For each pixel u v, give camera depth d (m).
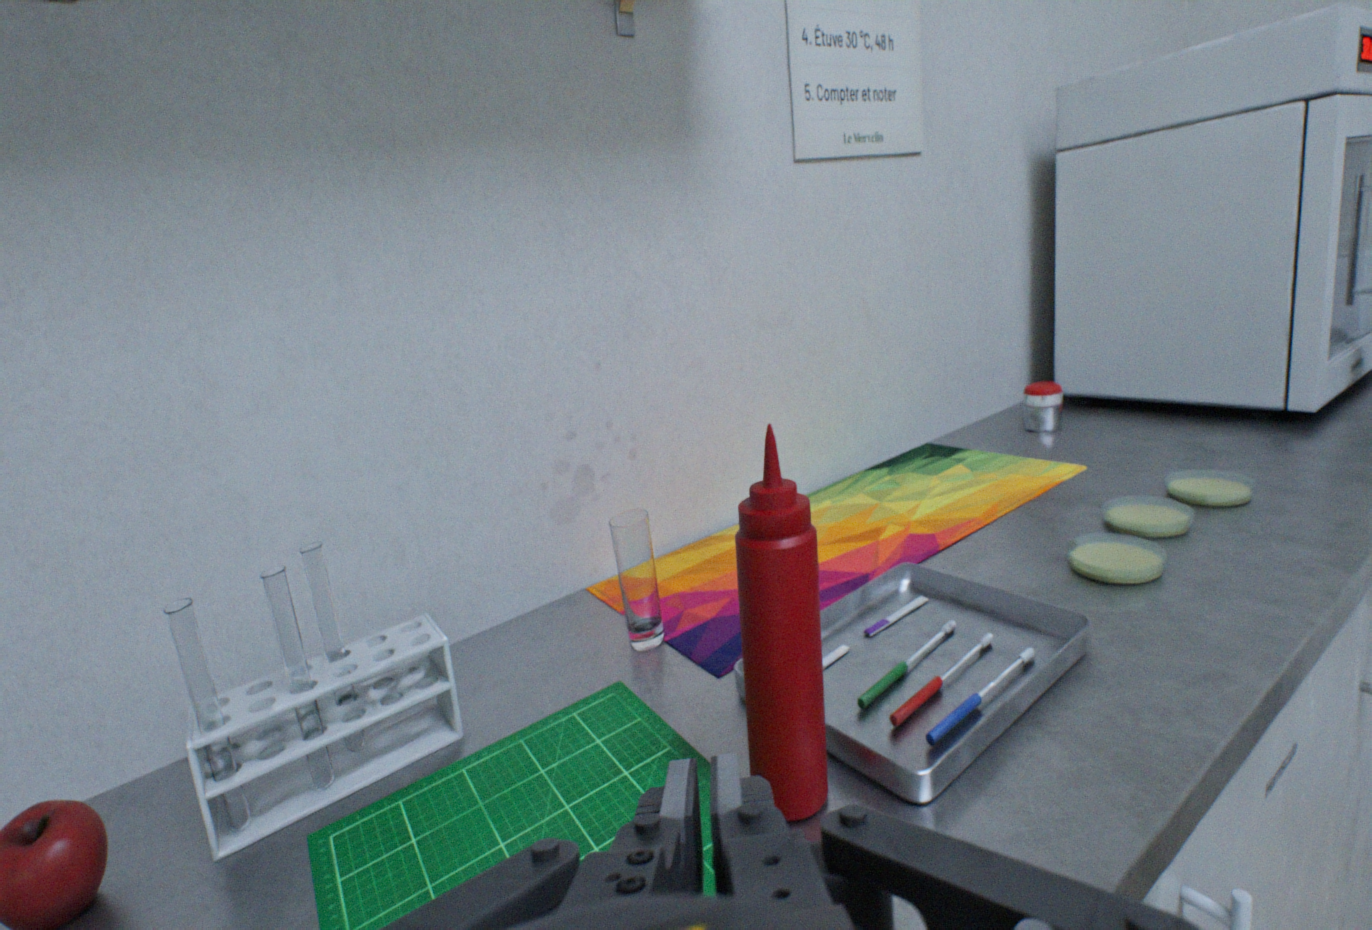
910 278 1.193
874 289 1.143
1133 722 0.516
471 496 0.787
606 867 0.104
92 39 0.567
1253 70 1.034
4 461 0.562
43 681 0.589
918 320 1.216
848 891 0.117
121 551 0.610
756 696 0.463
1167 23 1.643
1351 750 0.904
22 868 0.447
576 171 0.821
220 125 0.621
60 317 0.573
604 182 0.844
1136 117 1.168
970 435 1.258
